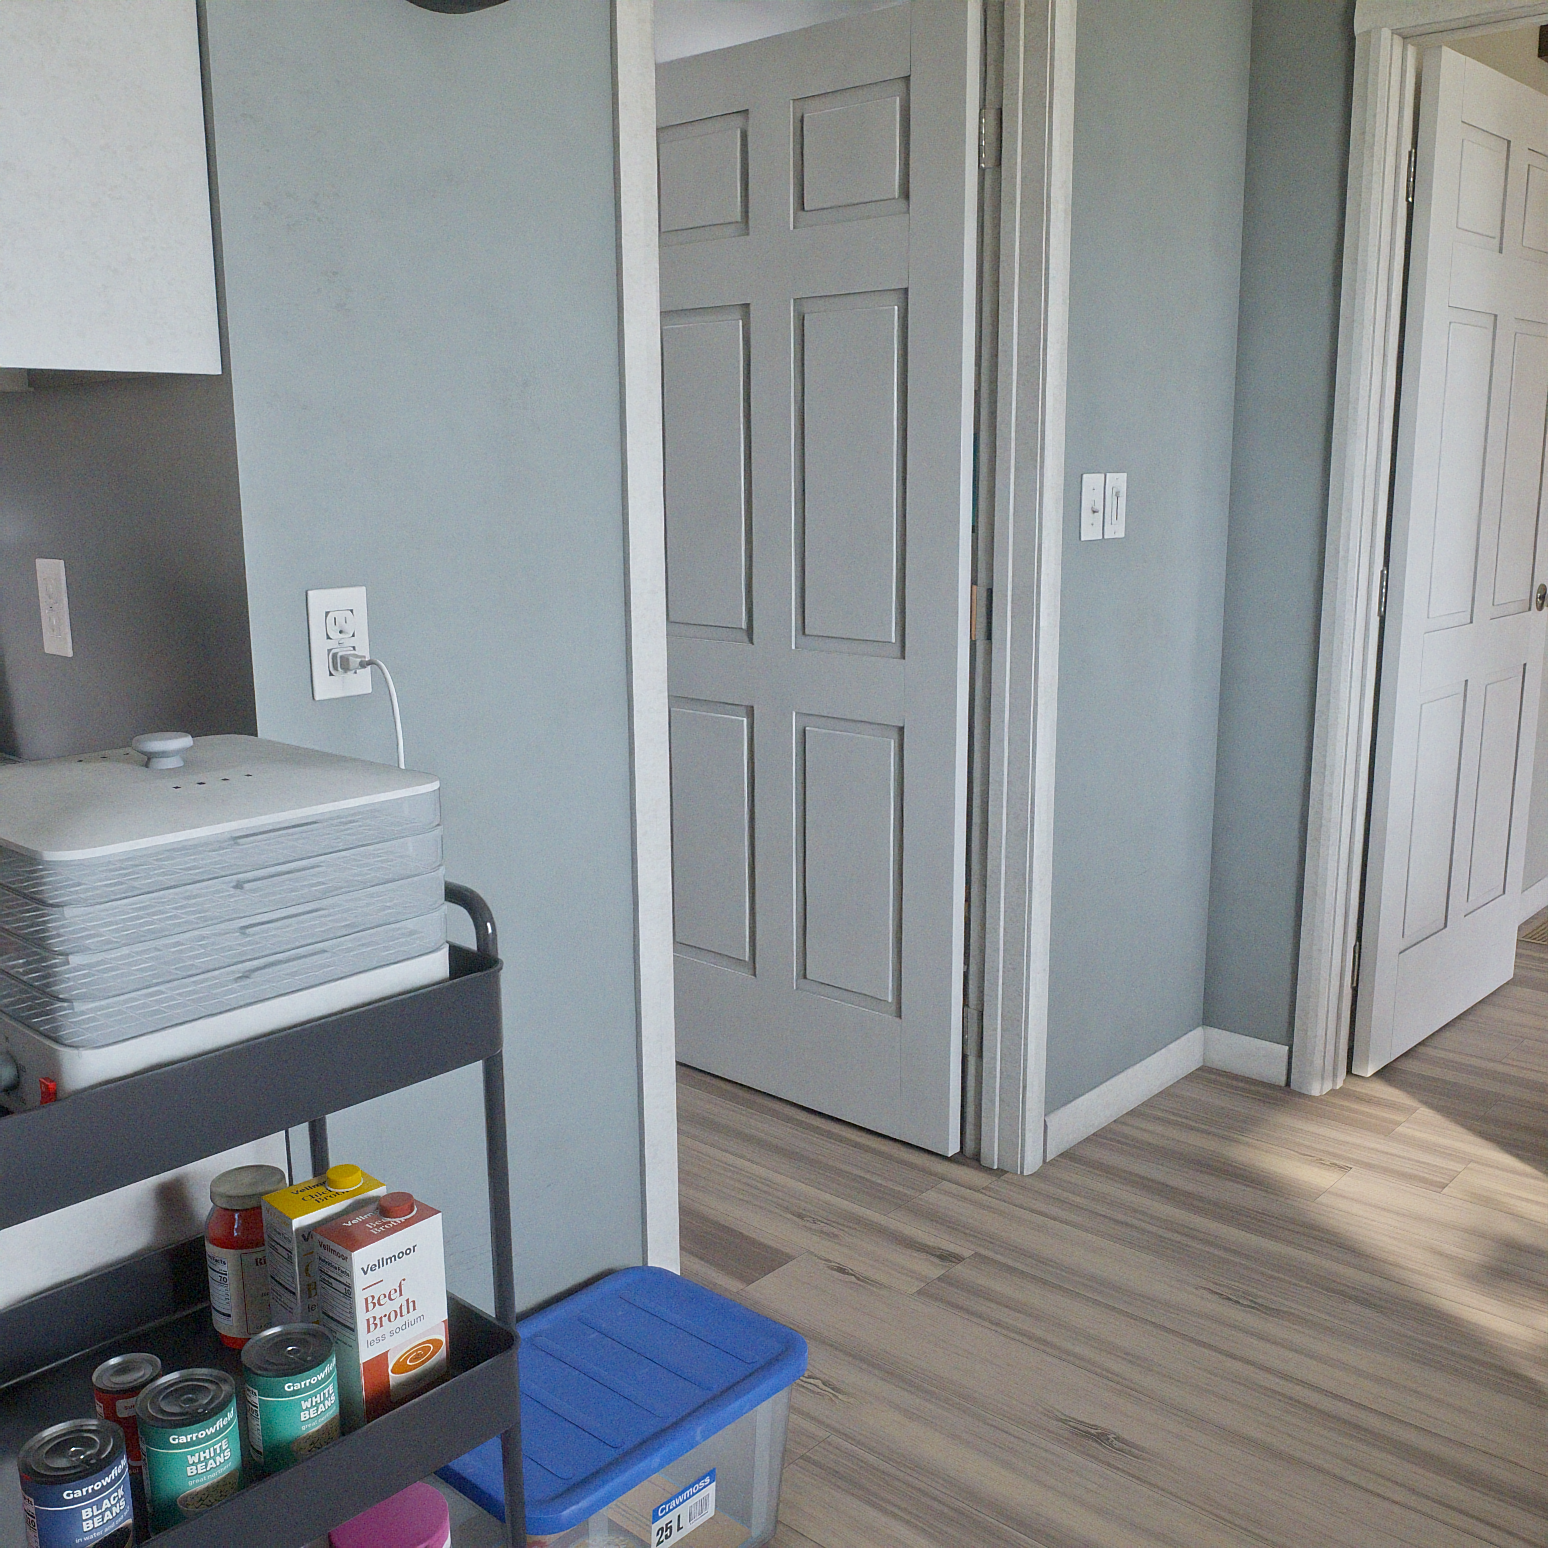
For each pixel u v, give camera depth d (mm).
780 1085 3140
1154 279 2769
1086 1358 2242
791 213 2776
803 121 2730
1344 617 2961
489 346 1717
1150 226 2735
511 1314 1398
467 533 1728
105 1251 1517
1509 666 3500
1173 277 2818
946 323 2588
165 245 1445
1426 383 2954
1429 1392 2148
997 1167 2852
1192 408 2935
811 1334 2311
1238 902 3222
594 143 1788
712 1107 3128
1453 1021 3564
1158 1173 2822
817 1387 2178
